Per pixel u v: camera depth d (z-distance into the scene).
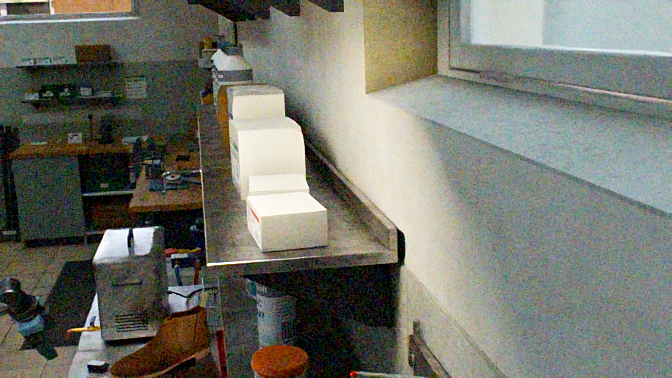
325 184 1.162
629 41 0.563
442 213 0.684
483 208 0.582
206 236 0.899
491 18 0.819
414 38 0.958
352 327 1.135
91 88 6.043
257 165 1.070
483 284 0.594
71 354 3.796
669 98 0.500
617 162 0.439
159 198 3.886
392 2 0.945
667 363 0.359
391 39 0.954
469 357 0.622
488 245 0.577
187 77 6.127
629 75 0.543
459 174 0.631
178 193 3.987
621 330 0.398
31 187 5.560
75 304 4.477
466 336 0.634
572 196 0.440
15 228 5.854
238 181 1.098
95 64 5.811
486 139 0.573
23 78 5.957
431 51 0.964
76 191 5.610
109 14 6.045
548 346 0.486
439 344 0.702
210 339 2.027
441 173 0.679
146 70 6.072
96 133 6.120
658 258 0.361
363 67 0.963
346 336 1.192
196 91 6.160
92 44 5.976
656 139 0.462
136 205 3.751
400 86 0.948
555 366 0.478
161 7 5.989
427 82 0.921
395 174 0.841
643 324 0.377
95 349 2.078
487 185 0.571
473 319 0.622
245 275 0.852
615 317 0.403
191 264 3.042
